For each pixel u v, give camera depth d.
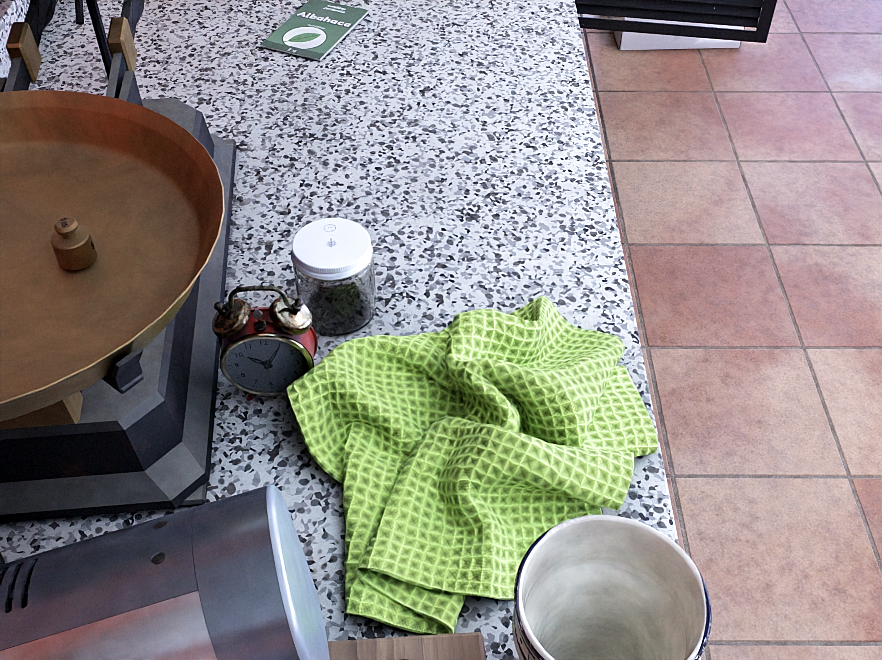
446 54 1.025
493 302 0.761
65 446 0.596
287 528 0.476
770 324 2.037
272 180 0.870
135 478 0.616
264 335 0.637
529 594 0.469
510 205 0.846
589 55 2.804
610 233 0.820
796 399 1.893
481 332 0.665
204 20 1.074
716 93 2.662
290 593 0.431
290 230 0.822
